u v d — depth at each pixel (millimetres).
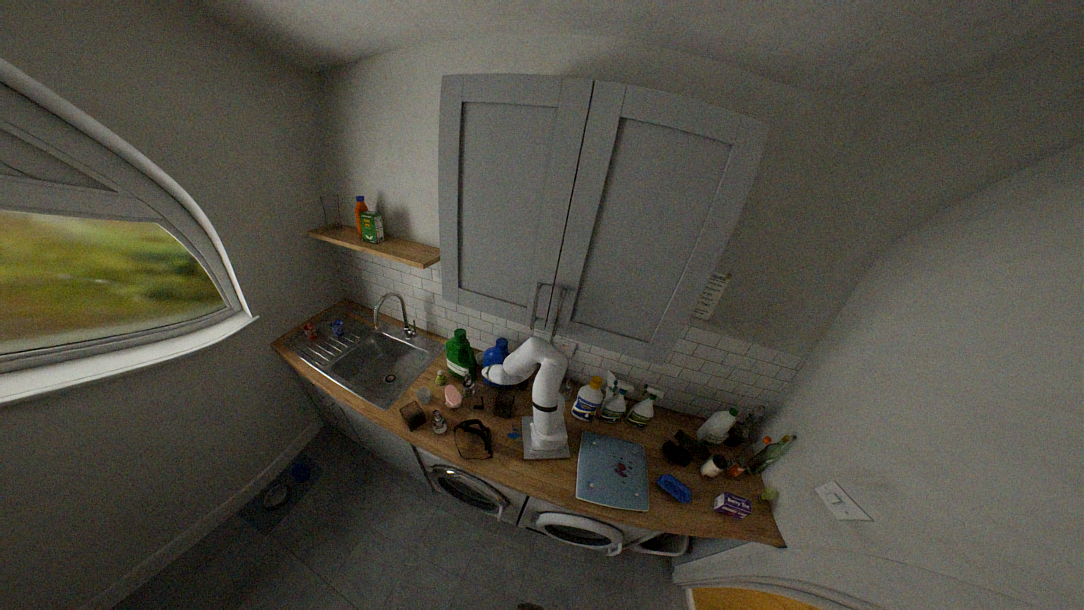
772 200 687
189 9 609
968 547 430
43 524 672
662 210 546
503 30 647
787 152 601
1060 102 451
